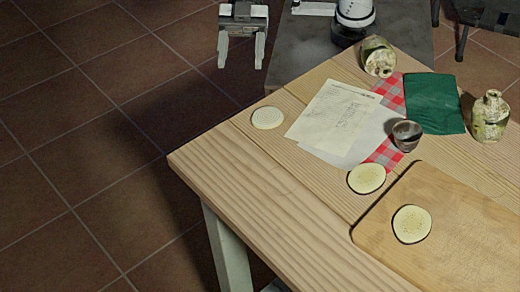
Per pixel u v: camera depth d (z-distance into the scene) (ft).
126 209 7.266
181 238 7.009
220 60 3.995
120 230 7.044
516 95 9.209
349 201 4.120
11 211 7.154
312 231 3.924
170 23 10.075
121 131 8.203
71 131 8.153
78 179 7.559
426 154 4.481
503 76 9.529
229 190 4.132
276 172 4.273
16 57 9.214
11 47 9.382
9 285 6.460
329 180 4.247
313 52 6.315
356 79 5.068
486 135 4.478
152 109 8.549
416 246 3.815
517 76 9.549
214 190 4.125
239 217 3.973
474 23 9.143
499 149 4.564
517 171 4.410
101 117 8.377
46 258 6.722
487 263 3.752
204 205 4.548
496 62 9.783
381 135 4.588
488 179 4.335
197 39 9.791
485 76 9.505
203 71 9.216
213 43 9.737
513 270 3.726
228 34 4.215
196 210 7.312
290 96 4.867
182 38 9.788
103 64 9.206
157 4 10.454
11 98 8.552
